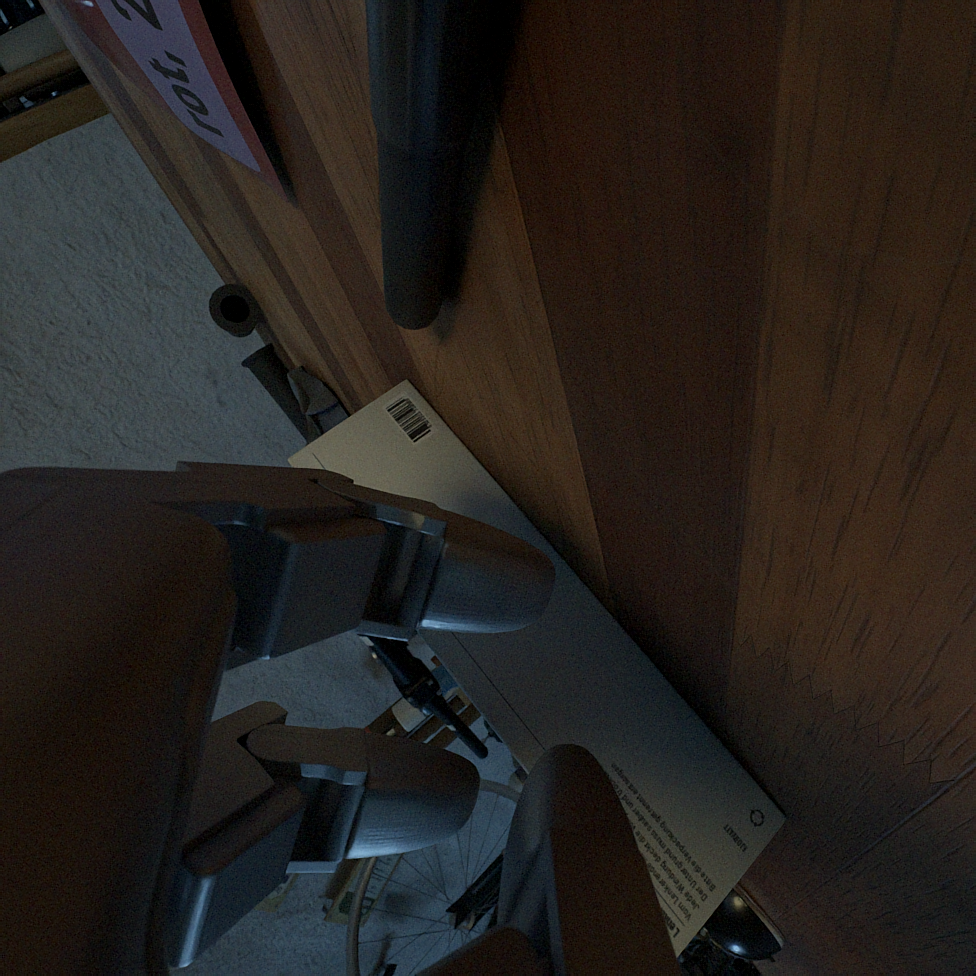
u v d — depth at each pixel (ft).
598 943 0.176
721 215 0.182
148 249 2.365
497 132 0.246
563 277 0.276
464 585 0.329
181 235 2.439
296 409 1.785
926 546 0.197
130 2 0.399
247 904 0.292
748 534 0.284
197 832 0.263
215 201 0.963
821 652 0.296
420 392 0.639
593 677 0.543
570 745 0.314
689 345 0.233
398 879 5.679
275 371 1.742
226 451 2.921
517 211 0.272
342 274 0.596
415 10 0.179
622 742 0.524
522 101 0.222
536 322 0.326
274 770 0.328
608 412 0.323
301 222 0.599
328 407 1.243
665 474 0.315
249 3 0.365
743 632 0.356
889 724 0.285
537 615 0.370
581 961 0.167
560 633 0.555
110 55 0.514
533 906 0.216
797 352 0.191
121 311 2.372
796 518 0.246
